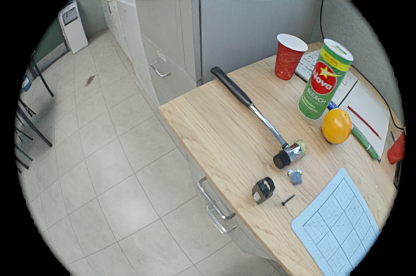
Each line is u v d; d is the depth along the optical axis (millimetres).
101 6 1994
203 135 338
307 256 212
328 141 331
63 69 1849
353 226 223
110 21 1723
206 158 313
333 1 413
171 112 367
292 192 277
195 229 895
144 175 1059
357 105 382
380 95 447
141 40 762
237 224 477
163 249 822
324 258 201
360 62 488
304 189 279
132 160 1111
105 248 781
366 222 220
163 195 996
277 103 383
